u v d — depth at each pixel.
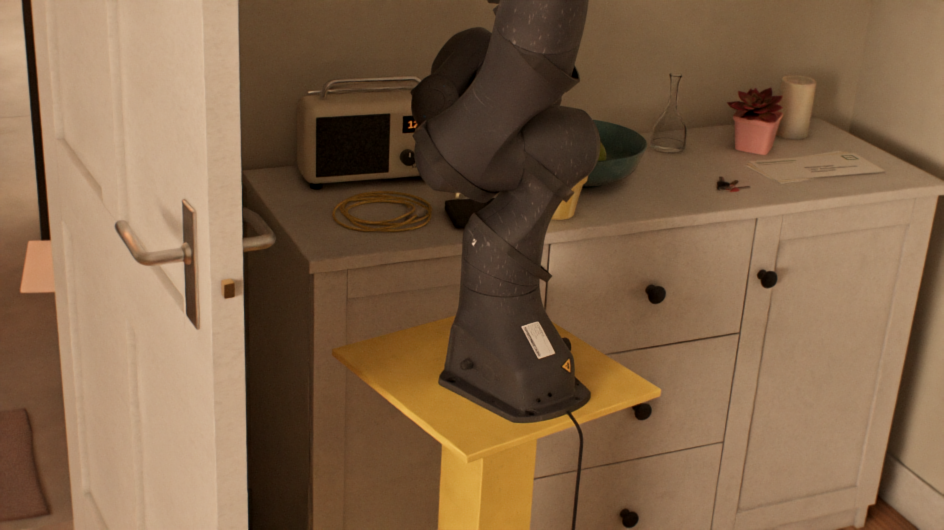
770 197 2.452
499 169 1.753
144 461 2.029
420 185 2.418
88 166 2.065
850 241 2.553
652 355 2.460
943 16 2.686
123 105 1.811
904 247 2.608
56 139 2.189
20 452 3.004
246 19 2.355
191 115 1.486
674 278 2.409
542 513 2.507
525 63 1.651
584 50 2.646
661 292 2.369
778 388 2.632
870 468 2.818
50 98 2.176
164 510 1.960
